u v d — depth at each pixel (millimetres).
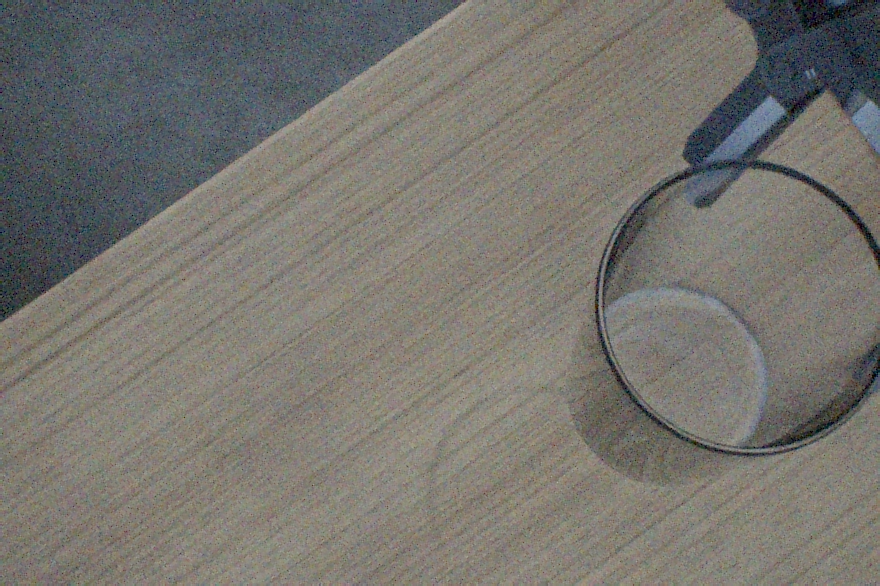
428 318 691
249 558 676
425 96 706
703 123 518
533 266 695
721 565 677
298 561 676
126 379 686
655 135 704
